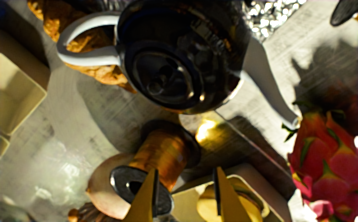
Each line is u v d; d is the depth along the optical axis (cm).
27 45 70.6
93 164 84.0
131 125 72.5
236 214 22.8
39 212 105.6
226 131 64.6
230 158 67.8
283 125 54.0
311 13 48.5
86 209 87.1
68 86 72.8
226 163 68.9
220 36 42.8
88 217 87.1
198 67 43.3
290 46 52.0
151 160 65.6
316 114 53.7
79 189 91.7
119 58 47.4
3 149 87.1
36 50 70.5
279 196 67.2
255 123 61.5
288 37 51.4
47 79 70.0
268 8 50.2
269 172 66.3
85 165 85.3
